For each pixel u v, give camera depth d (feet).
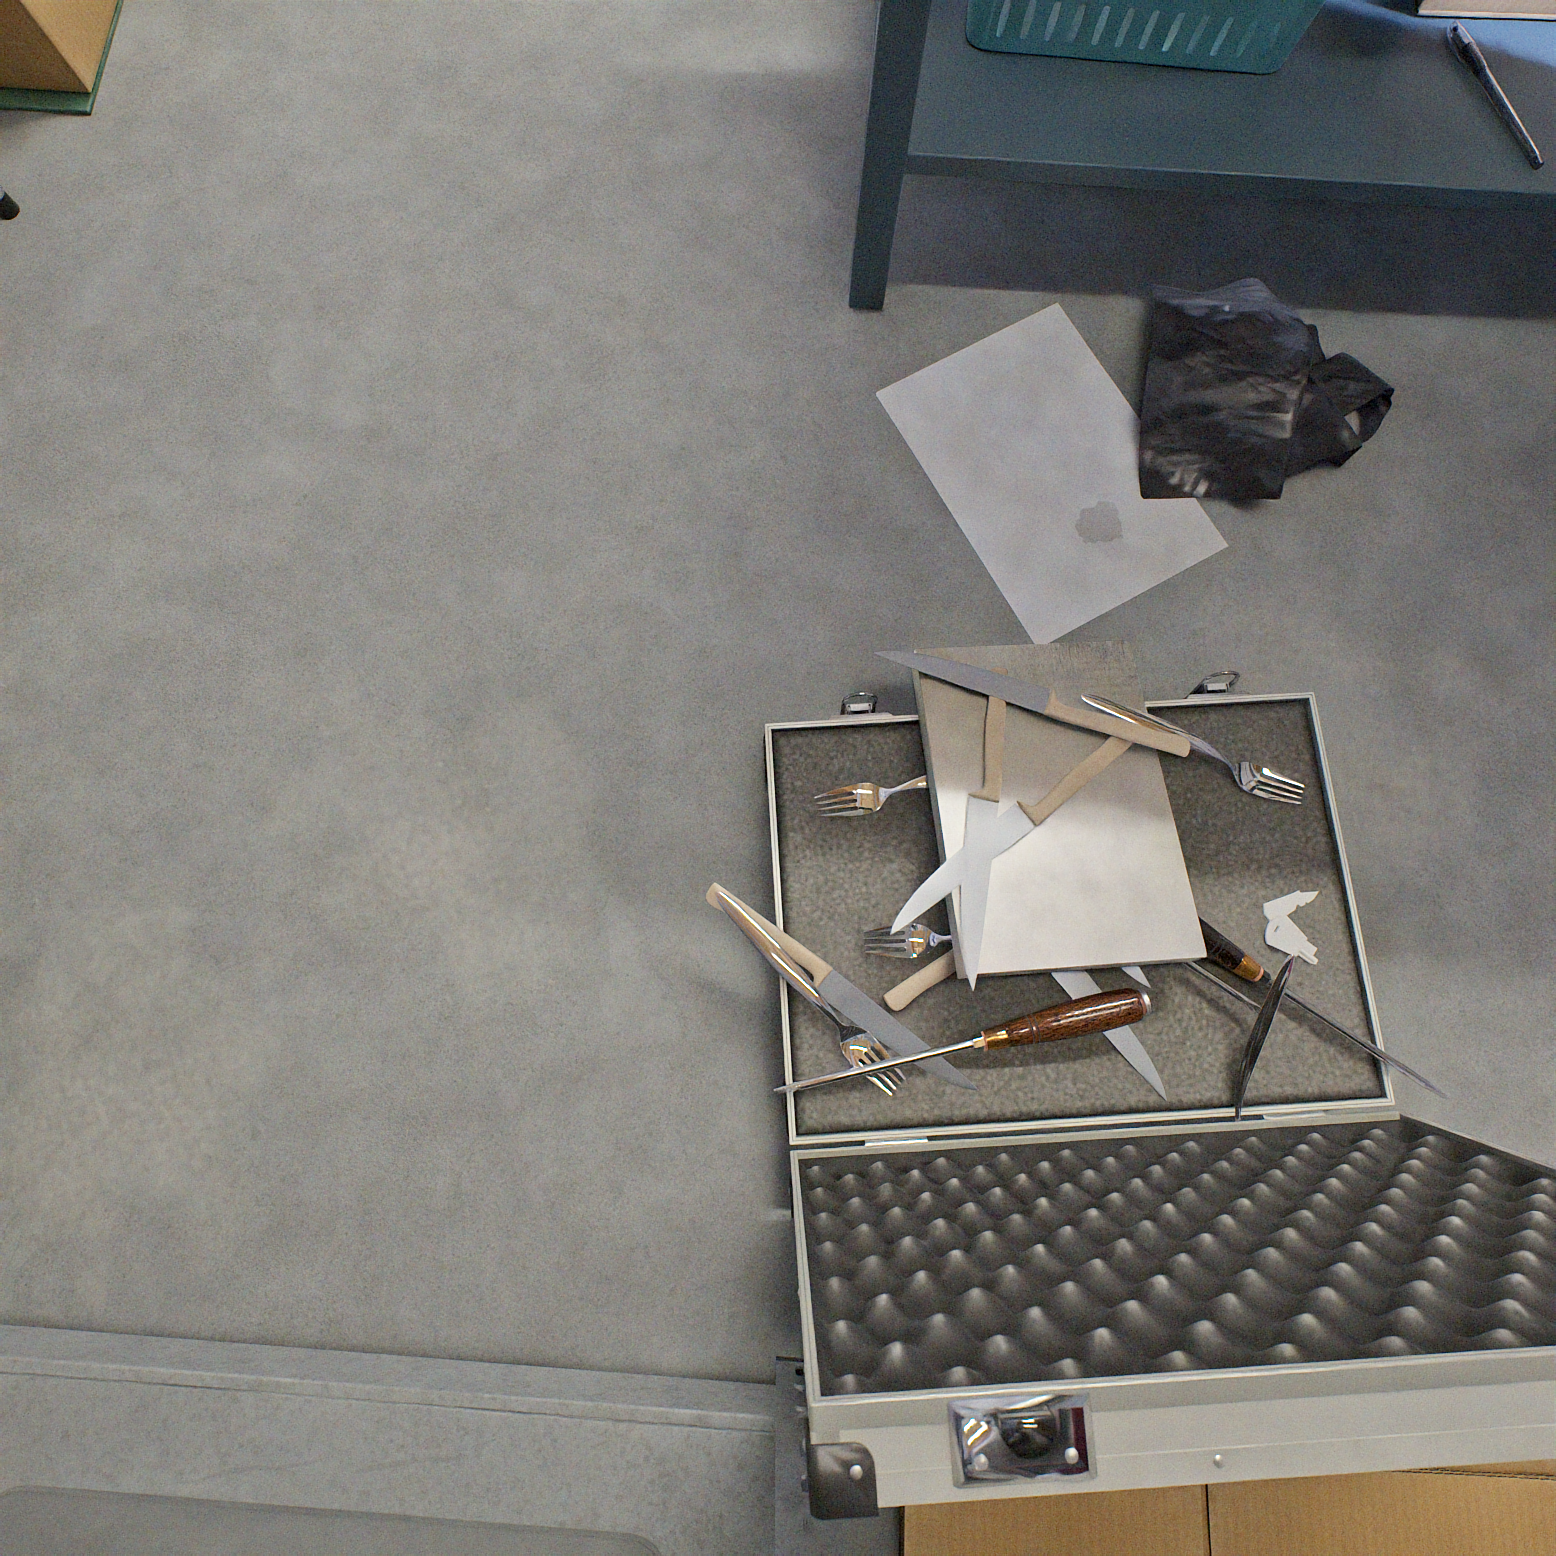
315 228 2.938
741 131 3.028
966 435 2.786
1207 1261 1.484
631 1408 1.959
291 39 3.102
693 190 2.977
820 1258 1.560
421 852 2.505
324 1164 2.331
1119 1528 2.088
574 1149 2.342
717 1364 2.237
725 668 2.624
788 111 3.047
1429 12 2.425
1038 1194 1.841
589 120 3.035
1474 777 2.566
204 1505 1.910
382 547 2.699
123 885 2.481
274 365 2.830
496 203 2.962
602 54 3.094
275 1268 2.278
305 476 2.748
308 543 2.701
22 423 2.782
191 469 2.751
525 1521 1.907
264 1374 1.979
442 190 2.972
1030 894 2.094
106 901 2.471
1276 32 2.412
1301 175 2.330
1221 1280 1.410
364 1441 1.937
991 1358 1.206
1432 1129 2.015
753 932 2.185
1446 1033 2.416
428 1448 1.935
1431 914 2.483
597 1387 2.033
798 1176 1.919
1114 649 2.345
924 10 1.987
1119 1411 1.079
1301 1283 1.405
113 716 2.584
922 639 2.646
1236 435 2.624
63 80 2.980
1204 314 2.679
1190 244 2.941
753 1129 2.355
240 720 2.583
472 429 2.785
